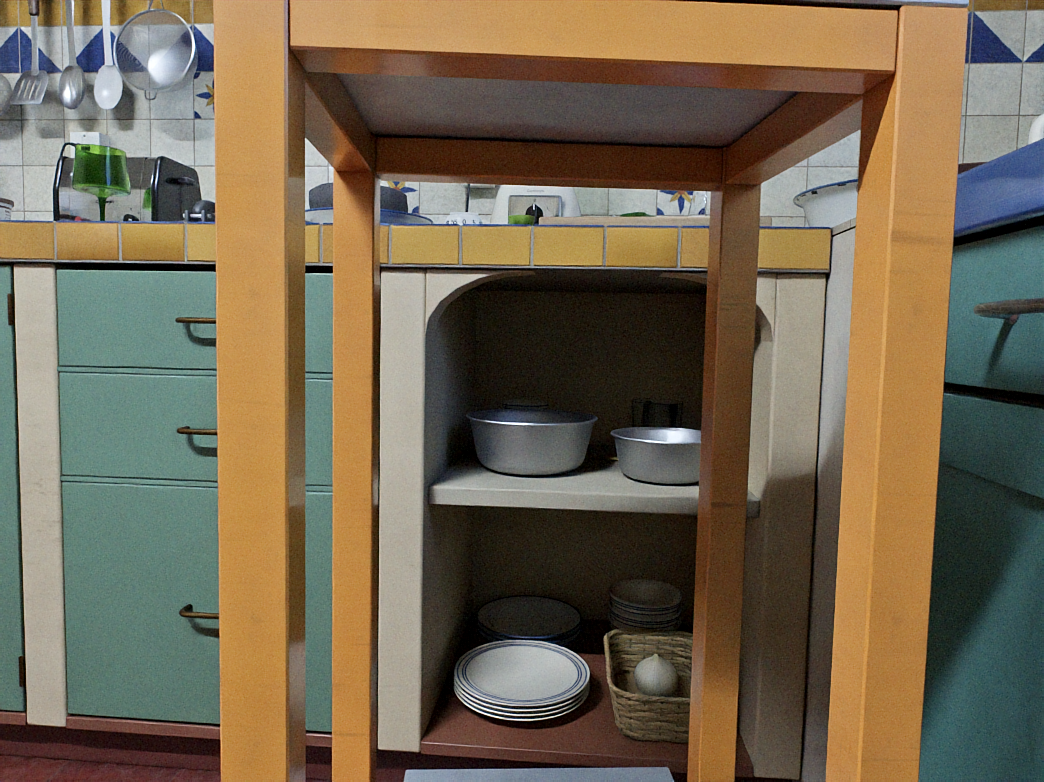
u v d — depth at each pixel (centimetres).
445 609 127.1
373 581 68.1
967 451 65.0
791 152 54.4
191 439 108.6
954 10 37.7
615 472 123.1
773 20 37.5
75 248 106.8
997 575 61.1
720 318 66.9
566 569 157.4
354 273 64.9
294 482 39.1
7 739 119.1
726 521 68.3
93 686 112.9
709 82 39.9
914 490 39.6
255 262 36.9
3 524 112.3
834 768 43.3
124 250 106.2
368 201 64.5
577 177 65.4
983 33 143.5
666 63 37.4
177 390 108.2
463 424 141.6
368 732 68.1
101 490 110.4
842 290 93.9
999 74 143.8
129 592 111.2
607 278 115.6
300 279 39.6
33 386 110.2
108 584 111.4
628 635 132.8
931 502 39.7
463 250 101.8
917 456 39.4
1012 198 56.7
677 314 151.4
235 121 36.3
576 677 121.0
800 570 102.0
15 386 110.8
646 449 111.0
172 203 141.7
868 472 40.1
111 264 109.3
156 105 159.2
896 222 38.4
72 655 112.8
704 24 37.3
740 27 37.4
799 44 37.6
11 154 162.9
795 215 149.0
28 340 109.7
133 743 117.2
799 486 101.2
